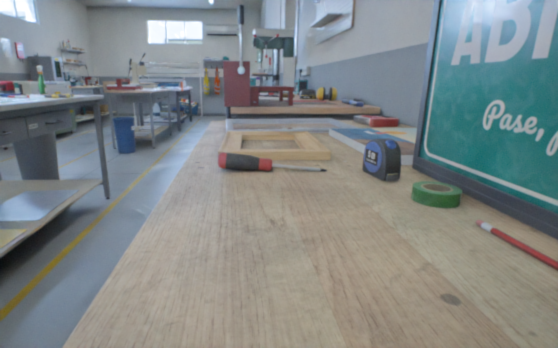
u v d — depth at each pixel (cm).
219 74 991.9
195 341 21.2
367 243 34.3
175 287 26.8
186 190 50.7
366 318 23.4
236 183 54.3
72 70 839.2
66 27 812.2
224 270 29.2
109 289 26.5
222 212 42.2
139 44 955.0
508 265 30.3
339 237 35.6
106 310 24.0
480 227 38.3
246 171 61.7
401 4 137.2
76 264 189.6
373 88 166.5
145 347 20.7
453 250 33.0
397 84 141.5
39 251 203.8
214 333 21.9
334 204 45.2
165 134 657.8
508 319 23.4
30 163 294.2
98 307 24.4
